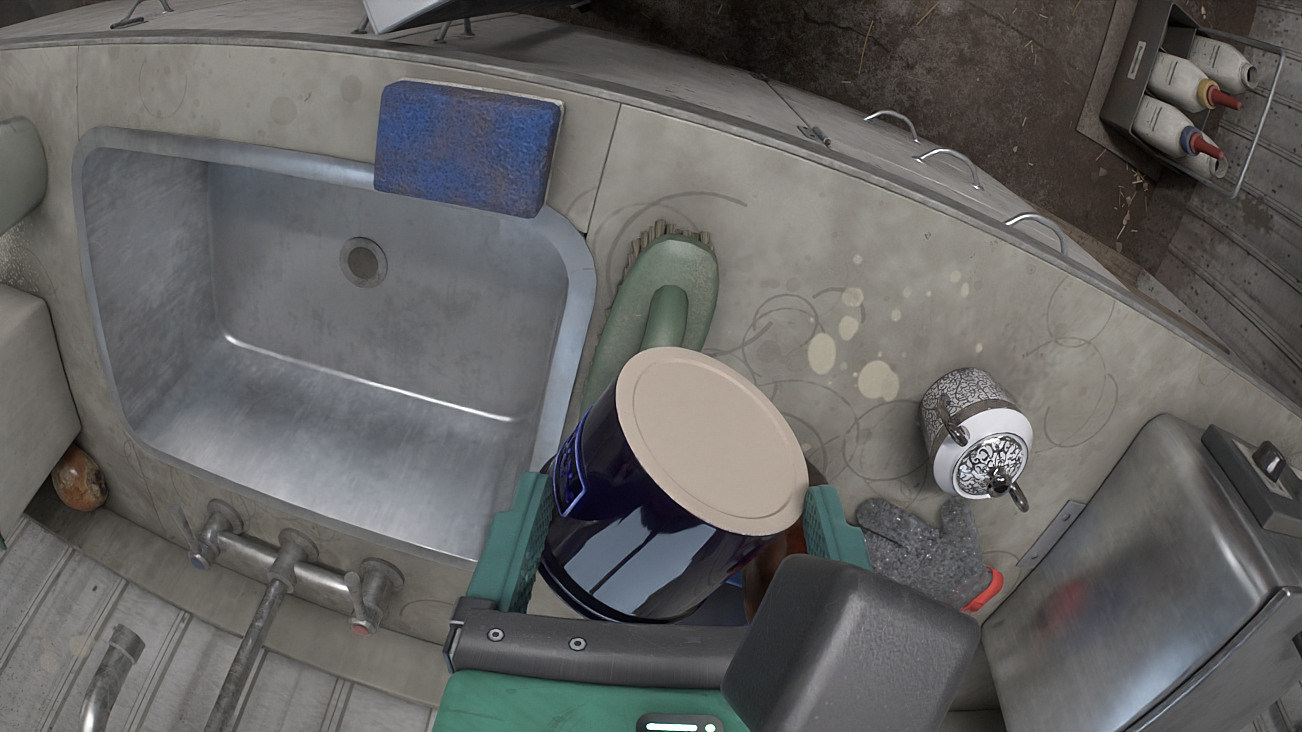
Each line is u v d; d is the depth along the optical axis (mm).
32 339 426
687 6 1074
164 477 577
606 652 143
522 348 698
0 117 325
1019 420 393
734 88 746
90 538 585
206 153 368
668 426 228
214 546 552
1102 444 484
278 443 619
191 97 344
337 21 599
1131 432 475
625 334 392
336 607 675
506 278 651
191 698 518
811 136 581
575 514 233
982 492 413
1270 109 738
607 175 383
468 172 349
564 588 243
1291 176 699
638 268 370
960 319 425
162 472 572
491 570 183
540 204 366
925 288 413
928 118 1159
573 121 365
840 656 63
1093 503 515
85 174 374
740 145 368
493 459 701
